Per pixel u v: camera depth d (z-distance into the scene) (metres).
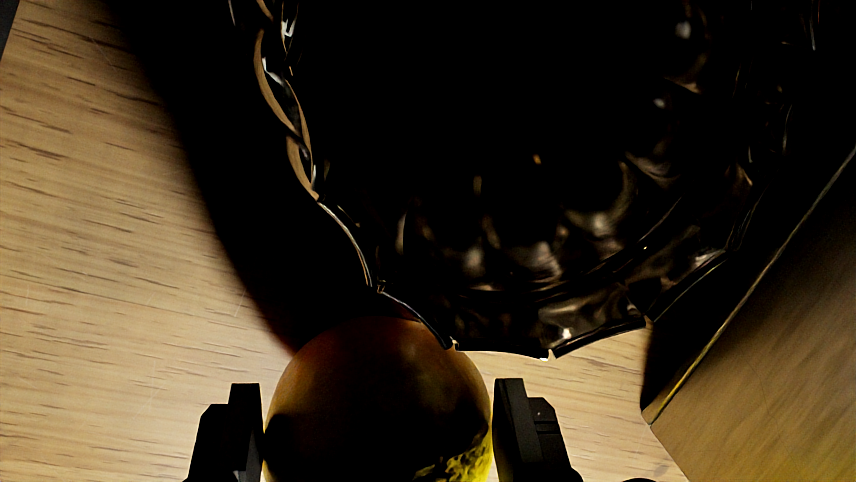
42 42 0.220
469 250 0.266
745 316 0.332
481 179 0.265
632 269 0.244
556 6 0.246
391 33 0.235
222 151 0.250
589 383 0.341
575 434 0.352
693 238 0.240
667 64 0.260
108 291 0.260
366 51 0.235
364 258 0.200
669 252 0.241
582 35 0.253
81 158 0.238
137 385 0.278
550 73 0.256
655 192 0.264
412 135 0.251
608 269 0.253
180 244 0.260
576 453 0.358
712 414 0.330
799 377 0.307
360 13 0.230
